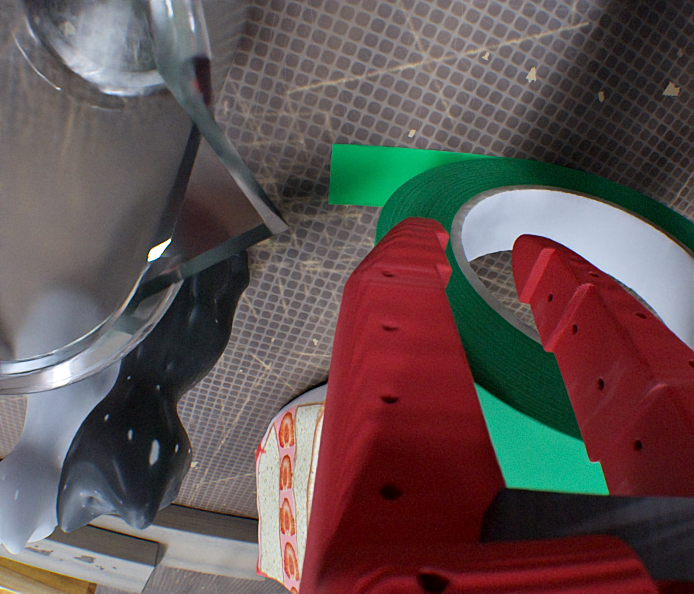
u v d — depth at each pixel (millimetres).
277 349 228
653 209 149
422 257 64
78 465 109
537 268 77
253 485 317
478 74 147
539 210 155
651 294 146
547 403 85
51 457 157
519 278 81
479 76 148
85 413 176
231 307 173
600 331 62
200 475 309
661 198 177
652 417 52
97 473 105
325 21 136
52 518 144
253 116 156
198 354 147
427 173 151
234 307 176
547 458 85
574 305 69
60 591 422
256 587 482
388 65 146
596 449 60
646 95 149
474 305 104
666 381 51
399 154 166
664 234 137
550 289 74
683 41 136
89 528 320
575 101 152
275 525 229
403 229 71
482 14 135
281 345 227
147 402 123
